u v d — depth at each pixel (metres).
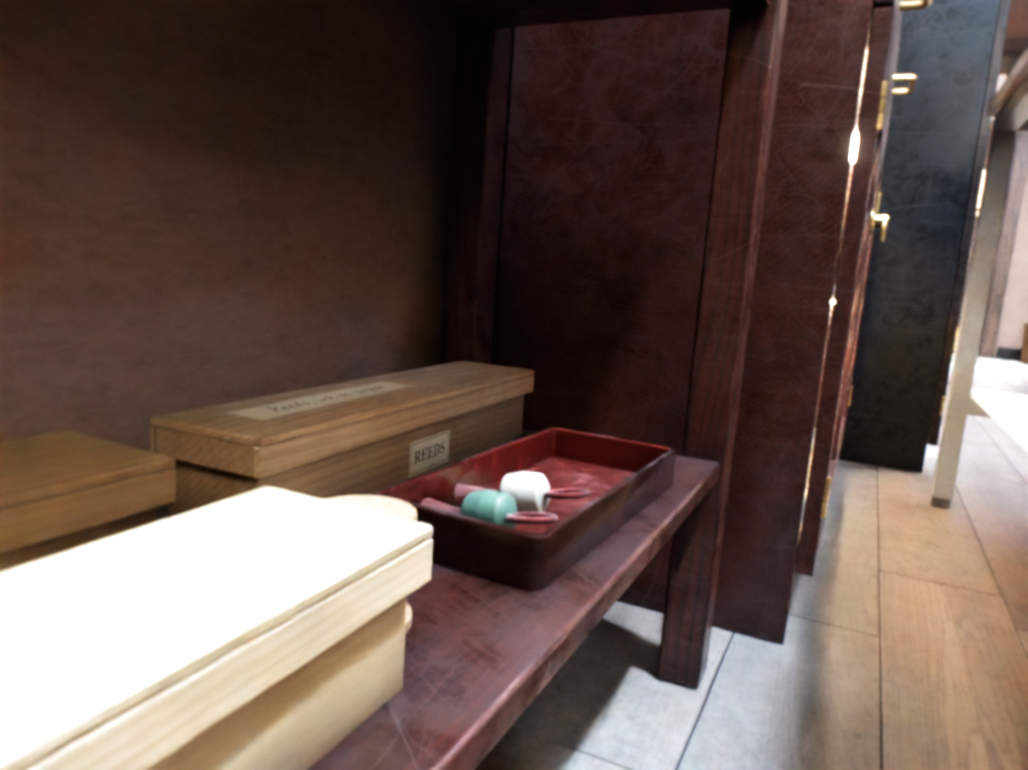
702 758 0.614
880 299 1.660
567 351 0.888
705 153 0.790
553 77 0.856
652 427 0.853
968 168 1.557
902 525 1.273
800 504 0.790
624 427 0.868
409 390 0.558
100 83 0.436
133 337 0.479
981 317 1.325
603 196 0.846
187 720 0.176
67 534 0.303
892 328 1.656
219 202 0.527
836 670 0.772
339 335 0.666
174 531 0.251
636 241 0.835
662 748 0.623
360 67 0.643
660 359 0.839
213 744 0.194
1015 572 1.086
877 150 1.060
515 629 0.335
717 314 0.662
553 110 0.860
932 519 1.320
